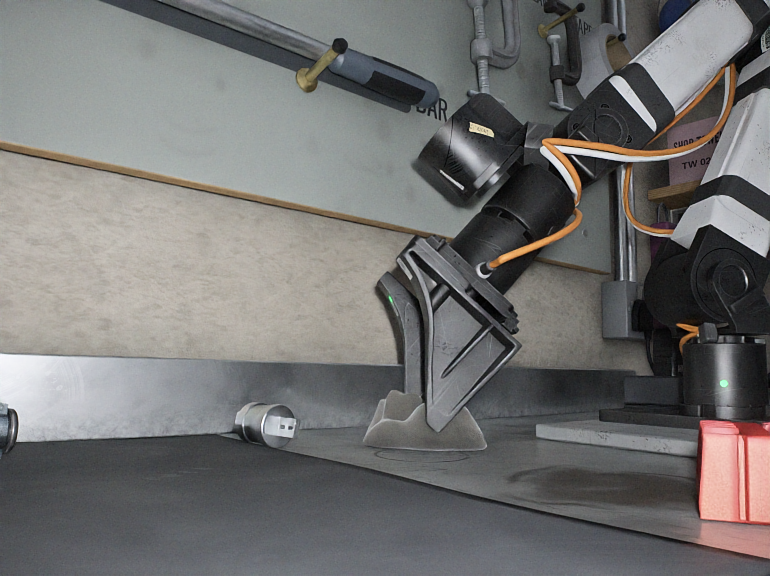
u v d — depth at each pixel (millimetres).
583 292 875
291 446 414
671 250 504
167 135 459
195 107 475
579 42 784
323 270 583
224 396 479
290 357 552
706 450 224
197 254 502
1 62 388
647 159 445
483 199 694
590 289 888
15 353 387
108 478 270
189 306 494
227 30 499
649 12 1109
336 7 577
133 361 436
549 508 242
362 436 484
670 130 1026
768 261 455
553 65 755
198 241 504
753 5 483
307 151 542
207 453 351
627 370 887
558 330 826
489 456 386
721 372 449
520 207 437
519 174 456
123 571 150
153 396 443
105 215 457
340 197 562
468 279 411
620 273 913
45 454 325
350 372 561
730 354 447
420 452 399
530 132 442
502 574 152
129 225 468
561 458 381
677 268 466
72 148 413
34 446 350
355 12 592
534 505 247
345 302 597
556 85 752
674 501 253
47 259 428
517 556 169
